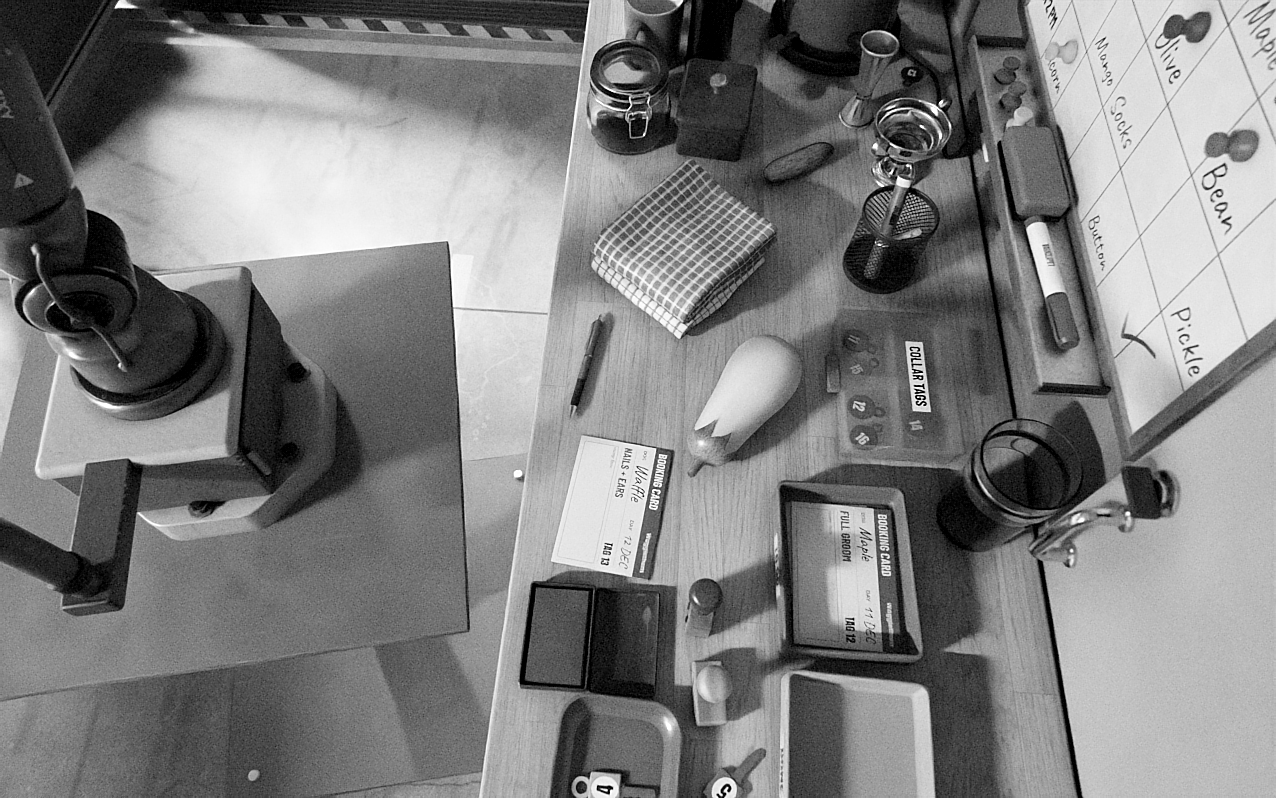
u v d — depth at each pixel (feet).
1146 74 2.251
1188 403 1.963
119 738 5.138
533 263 6.900
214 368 2.567
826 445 2.946
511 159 7.453
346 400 3.204
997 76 2.916
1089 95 2.551
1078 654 2.005
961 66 3.834
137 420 2.516
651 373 3.085
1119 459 2.352
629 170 3.570
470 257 6.925
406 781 4.991
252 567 2.890
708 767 2.447
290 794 4.954
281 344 3.121
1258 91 1.829
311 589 2.854
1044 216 2.609
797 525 2.767
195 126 7.621
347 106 7.752
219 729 5.166
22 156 1.829
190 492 2.713
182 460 2.488
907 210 3.464
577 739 2.470
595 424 2.982
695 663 2.530
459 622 2.800
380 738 5.105
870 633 2.601
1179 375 2.029
